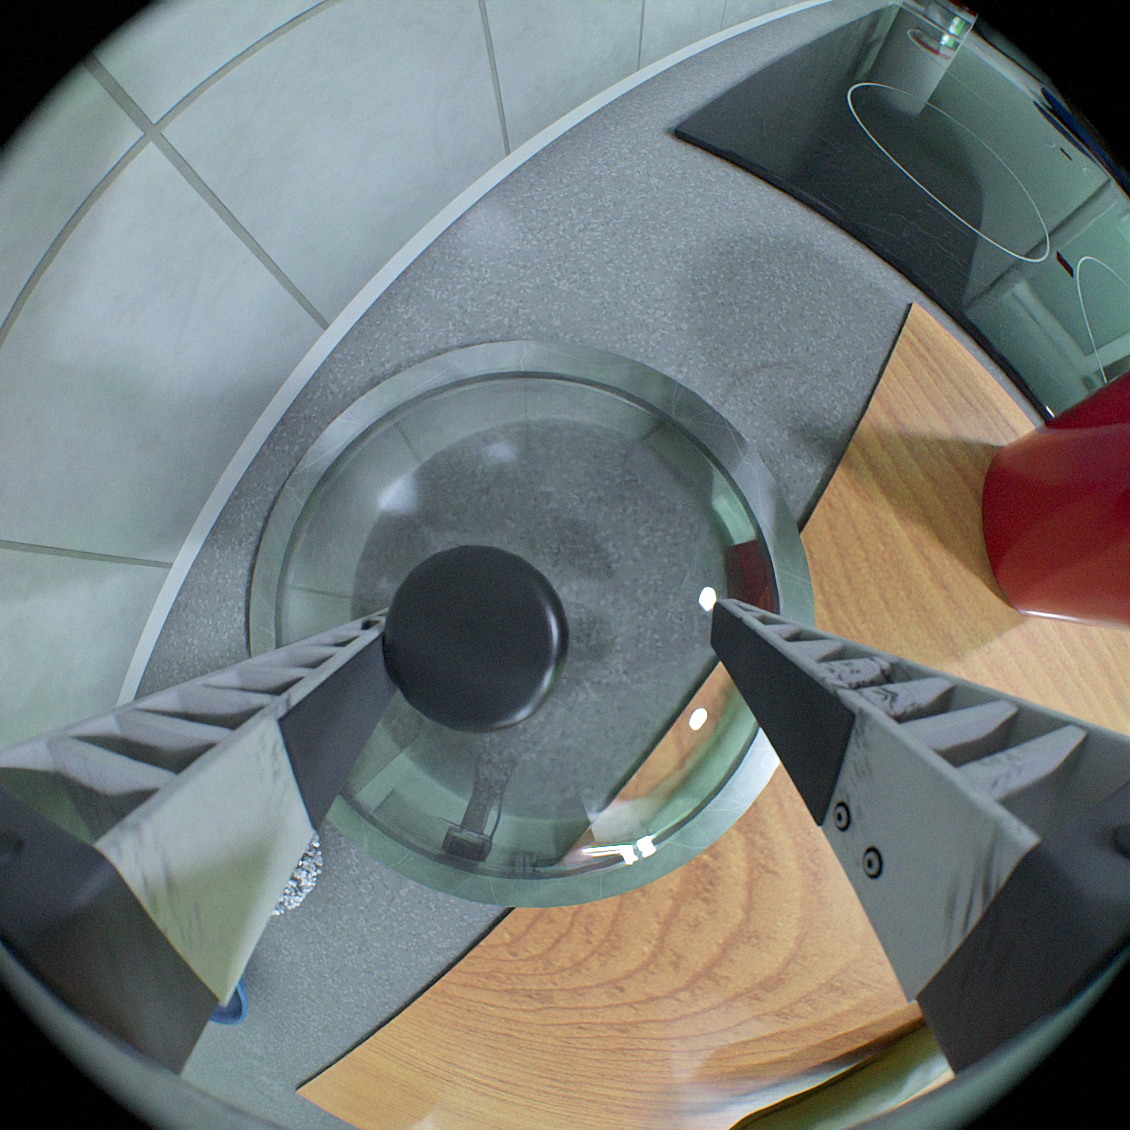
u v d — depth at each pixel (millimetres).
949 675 51
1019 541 103
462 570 80
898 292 135
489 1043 119
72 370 64
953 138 136
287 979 125
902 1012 109
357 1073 118
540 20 88
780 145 137
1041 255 128
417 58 77
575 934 122
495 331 140
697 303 138
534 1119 113
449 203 140
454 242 144
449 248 144
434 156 116
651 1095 112
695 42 147
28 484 66
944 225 131
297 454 140
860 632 126
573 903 115
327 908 128
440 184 128
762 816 123
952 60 147
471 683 78
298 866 119
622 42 120
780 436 133
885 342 134
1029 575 102
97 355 69
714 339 137
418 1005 121
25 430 59
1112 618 71
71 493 81
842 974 114
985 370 129
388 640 81
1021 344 125
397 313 142
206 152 58
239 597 137
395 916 127
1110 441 61
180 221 66
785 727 64
